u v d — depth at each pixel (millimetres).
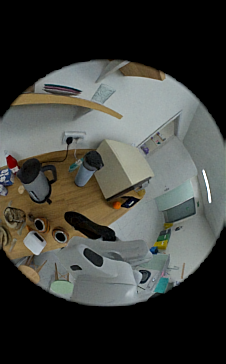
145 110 305
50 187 351
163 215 3022
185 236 1016
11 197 140
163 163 1366
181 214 2107
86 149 580
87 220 265
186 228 1300
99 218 463
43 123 166
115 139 624
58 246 228
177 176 1113
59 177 428
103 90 132
